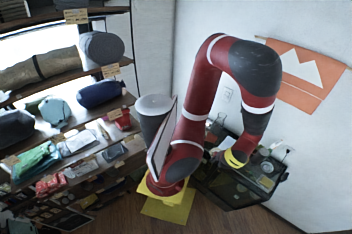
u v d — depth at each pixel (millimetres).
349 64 355
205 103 456
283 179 719
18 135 340
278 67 212
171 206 1265
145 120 285
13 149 339
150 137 329
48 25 377
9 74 249
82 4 277
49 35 538
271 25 525
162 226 1076
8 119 312
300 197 814
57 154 554
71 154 602
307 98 551
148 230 1024
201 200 1350
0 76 230
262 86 239
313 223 761
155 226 1069
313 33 409
